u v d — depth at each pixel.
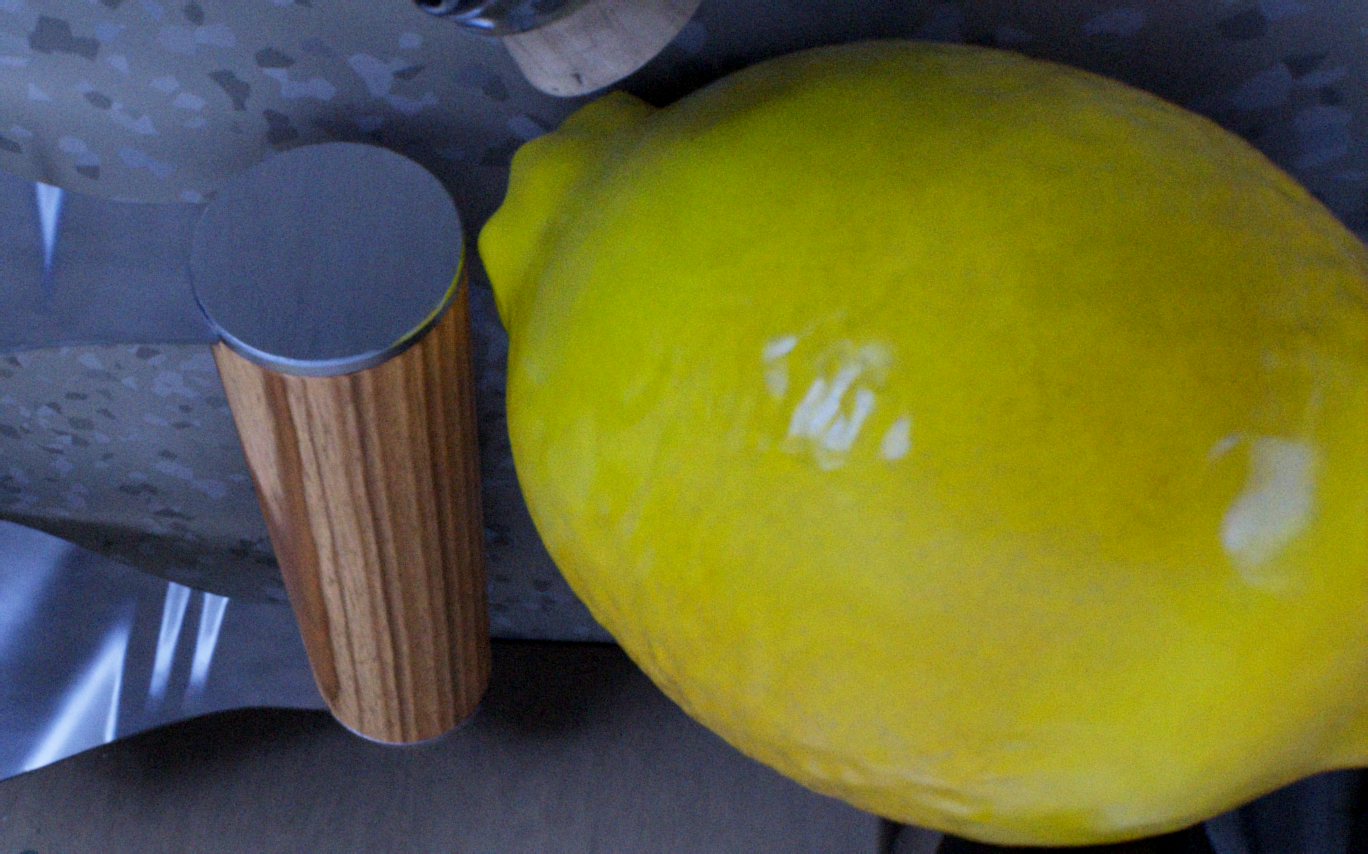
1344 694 0.107
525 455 0.135
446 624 0.202
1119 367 0.102
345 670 0.213
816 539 0.110
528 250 0.141
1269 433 0.101
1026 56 0.138
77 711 0.247
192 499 0.249
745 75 0.129
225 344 0.151
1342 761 0.113
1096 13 0.132
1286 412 0.101
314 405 0.152
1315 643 0.103
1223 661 0.103
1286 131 0.139
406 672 0.210
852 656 0.112
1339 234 0.111
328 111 0.163
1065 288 0.104
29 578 0.260
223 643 0.245
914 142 0.113
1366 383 0.103
